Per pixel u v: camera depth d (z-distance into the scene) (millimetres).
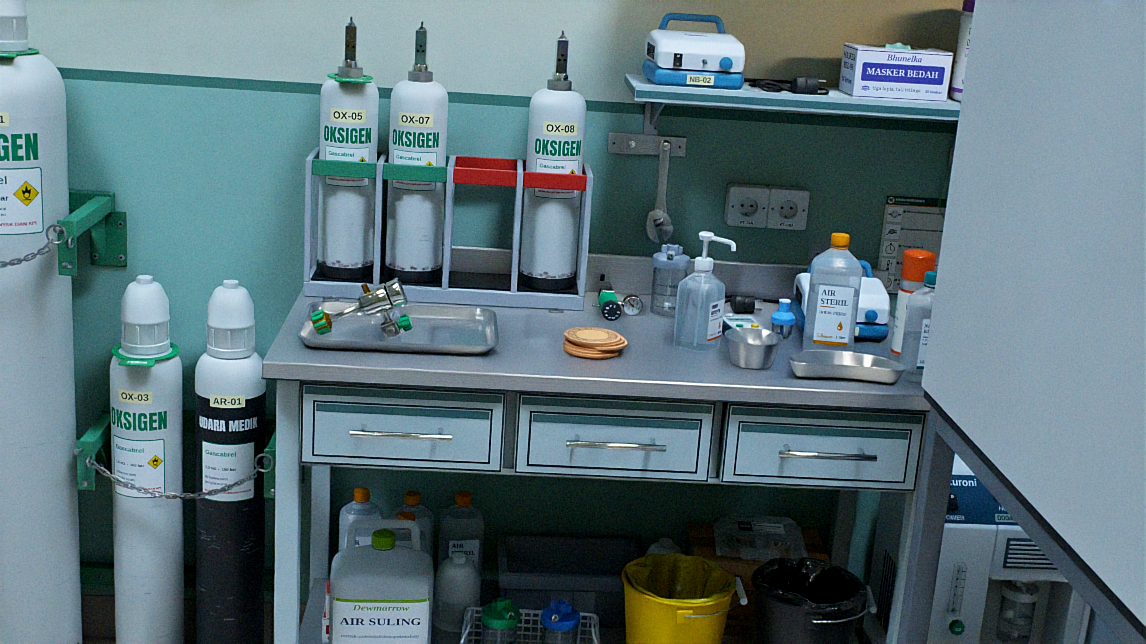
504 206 2952
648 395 2444
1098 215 1705
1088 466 1701
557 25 2855
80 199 2877
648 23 2862
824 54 2895
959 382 2146
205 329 2996
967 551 2815
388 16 2836
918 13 2881
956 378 2160
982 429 2045
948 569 2822
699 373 2498
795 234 2996
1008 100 2004
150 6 2811
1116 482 1628
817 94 2743
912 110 2677
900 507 2951
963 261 2153
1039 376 1855
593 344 2527
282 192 2923
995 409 1999
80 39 2822
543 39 2862
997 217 2025
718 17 2755
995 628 2976
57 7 2803
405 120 2738
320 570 3075
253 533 2956
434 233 2815
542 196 2790
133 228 2930
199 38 2832
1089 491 1695
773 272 2988
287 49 2845
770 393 2453
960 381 2142
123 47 2830
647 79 2808
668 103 2908
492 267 2958
